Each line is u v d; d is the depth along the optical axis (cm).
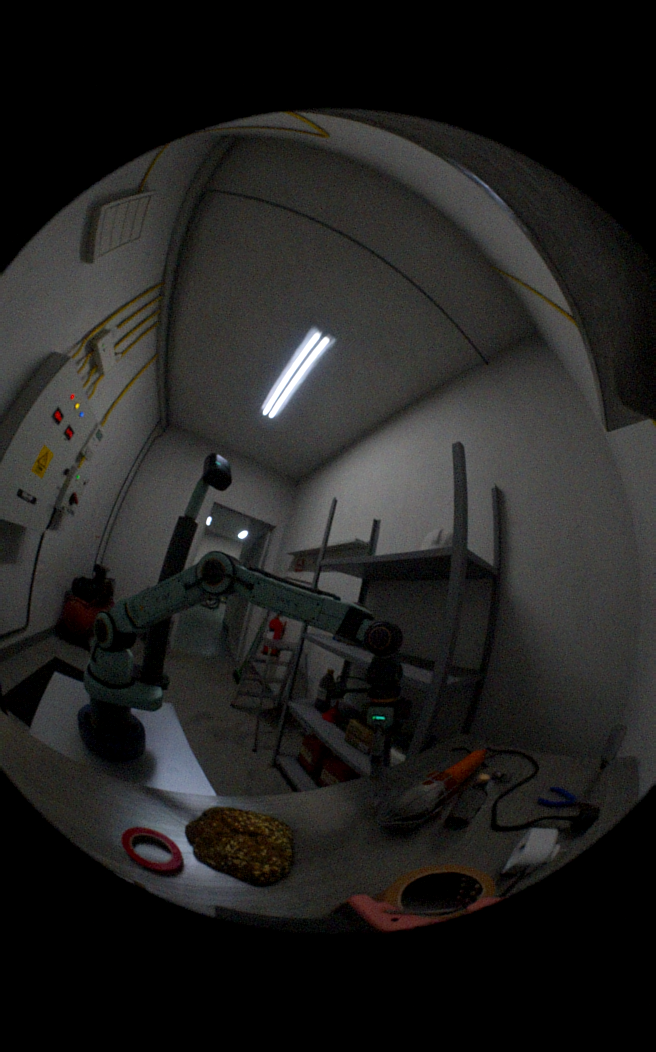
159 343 129.6
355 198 37.6
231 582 32.2
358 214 48.3
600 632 36.6
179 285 89.2
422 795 14.1
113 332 65.8
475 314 91.4
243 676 156.7
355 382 177.2
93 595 128.2
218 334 140.4
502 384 103.9
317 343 143.0
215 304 112.2
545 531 69.1
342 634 31.1
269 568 320.1
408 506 146.1
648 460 18.0
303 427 247.4
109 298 45.7
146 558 231.1
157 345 131.3
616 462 43.0
